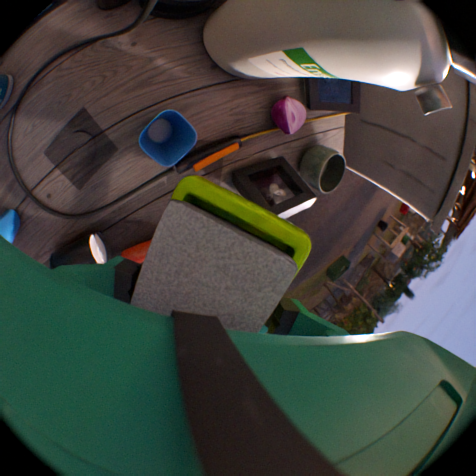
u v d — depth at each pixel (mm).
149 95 216
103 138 220
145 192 318
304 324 77
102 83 162
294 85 304
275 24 86
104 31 95
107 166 252
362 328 3303
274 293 61
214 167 357
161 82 210
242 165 383
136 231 355
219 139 324
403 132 466
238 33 123
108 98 184
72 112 162
